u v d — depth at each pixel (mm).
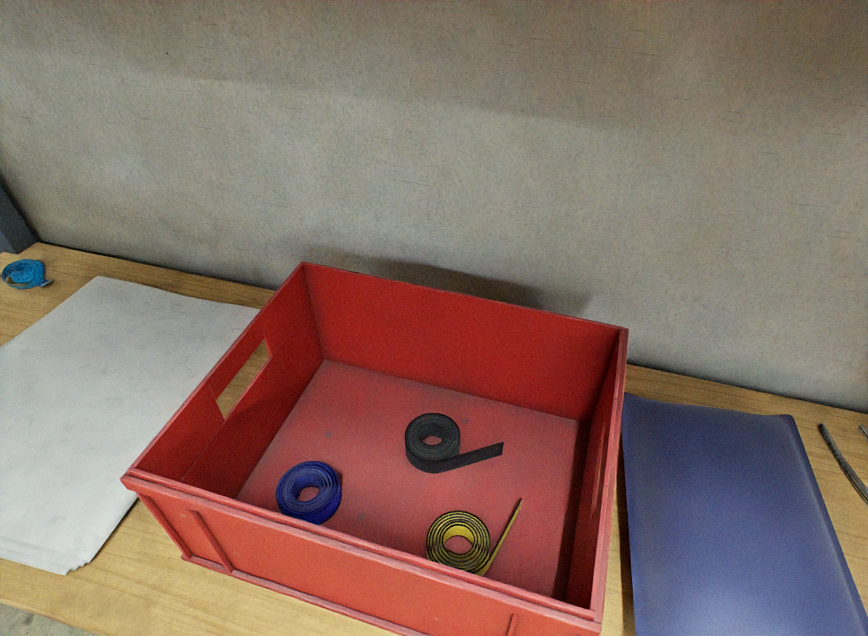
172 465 473
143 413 645
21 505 565
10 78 733
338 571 439
